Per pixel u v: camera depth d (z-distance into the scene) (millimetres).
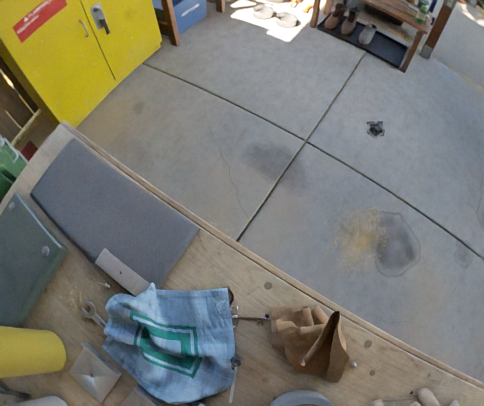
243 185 1500
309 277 1326
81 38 1234
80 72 1380
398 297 1270
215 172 1529
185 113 1676
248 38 1937
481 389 341
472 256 1322
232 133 1616
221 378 389
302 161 1547
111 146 1606
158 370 384
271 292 443
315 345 354
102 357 394
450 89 1797
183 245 465
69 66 1283
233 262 461
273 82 1759
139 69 1844
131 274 428
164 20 1807
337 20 1936
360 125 1636
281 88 1739
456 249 1344
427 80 1816
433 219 1414
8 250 434
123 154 1583
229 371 389
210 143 1594
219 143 1593
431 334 1183
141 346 385
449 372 370
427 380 369
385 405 358
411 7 1419
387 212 1435
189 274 454
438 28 1606
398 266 1328
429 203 1449
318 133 1613
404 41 1993
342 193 1477
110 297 438
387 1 1523
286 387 385
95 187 507
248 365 400
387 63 1862
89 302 428
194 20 1987
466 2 2623
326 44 1918
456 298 1242
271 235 1403
